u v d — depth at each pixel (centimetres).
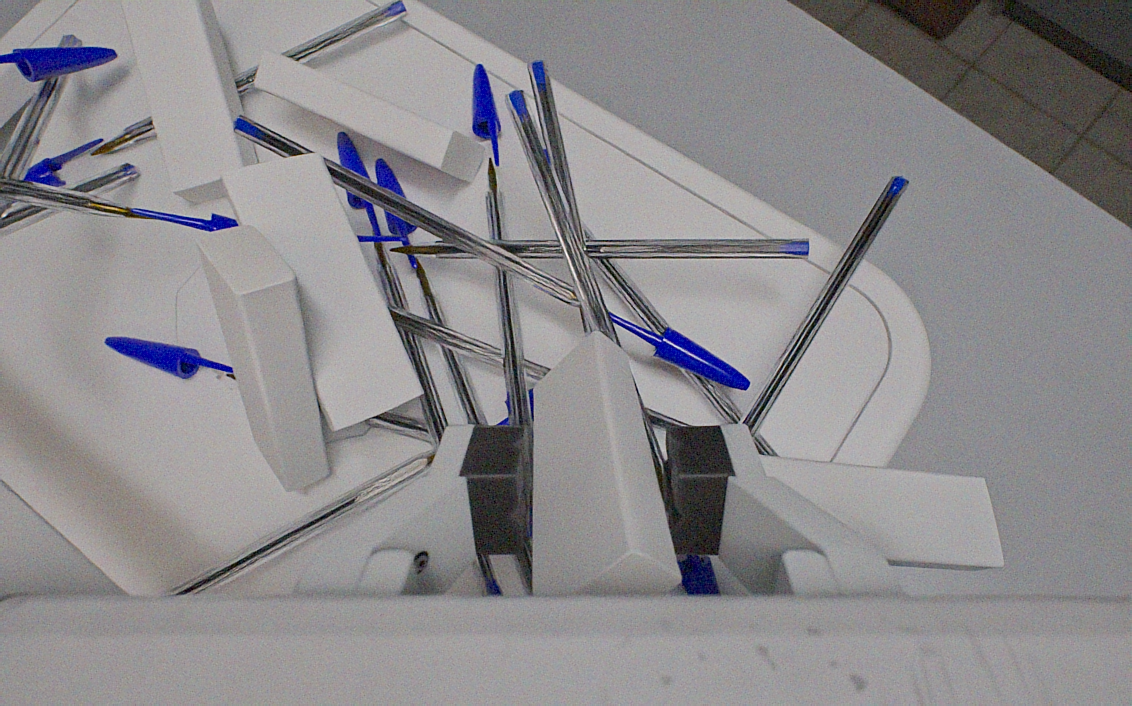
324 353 14.4
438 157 16.8
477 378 17.4
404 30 20.5
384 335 15.0
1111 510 41.8
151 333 18.2
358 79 20.1
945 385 44.5
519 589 16.0
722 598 6.7
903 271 46.8
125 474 17.2
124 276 18.8
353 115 17.2
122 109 20.3
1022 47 148.9
